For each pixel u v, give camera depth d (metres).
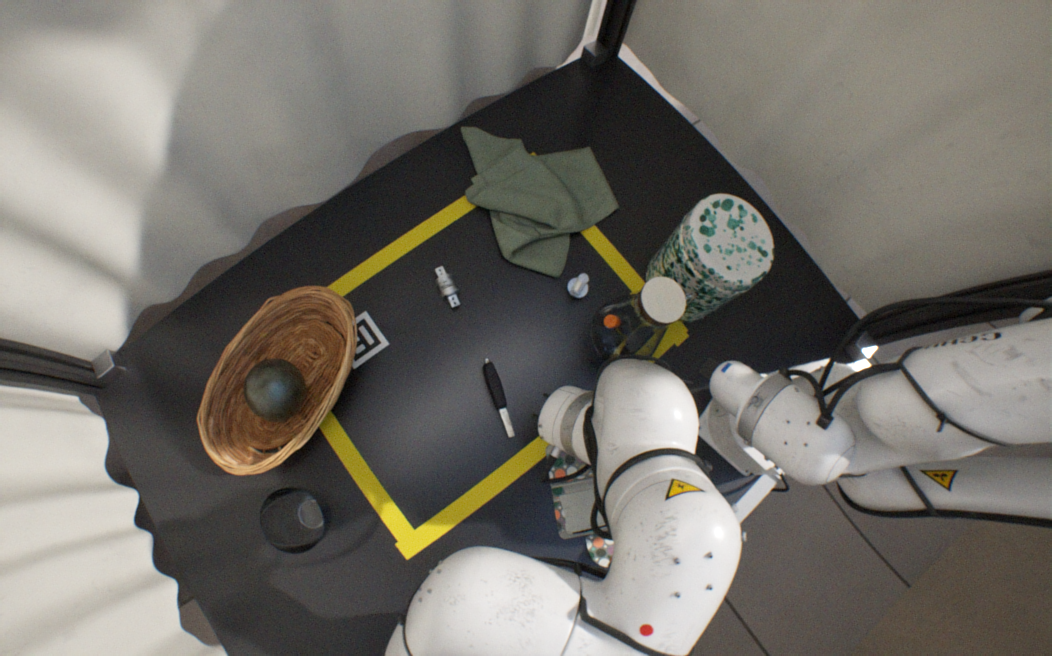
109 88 0.416
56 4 0.346
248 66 0.501
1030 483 0.354
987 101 0.485
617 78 0.911
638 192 0.828
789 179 0.770
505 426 0.688
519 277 0.777
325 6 0.521
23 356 0.549
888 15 0.501
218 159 0.624
